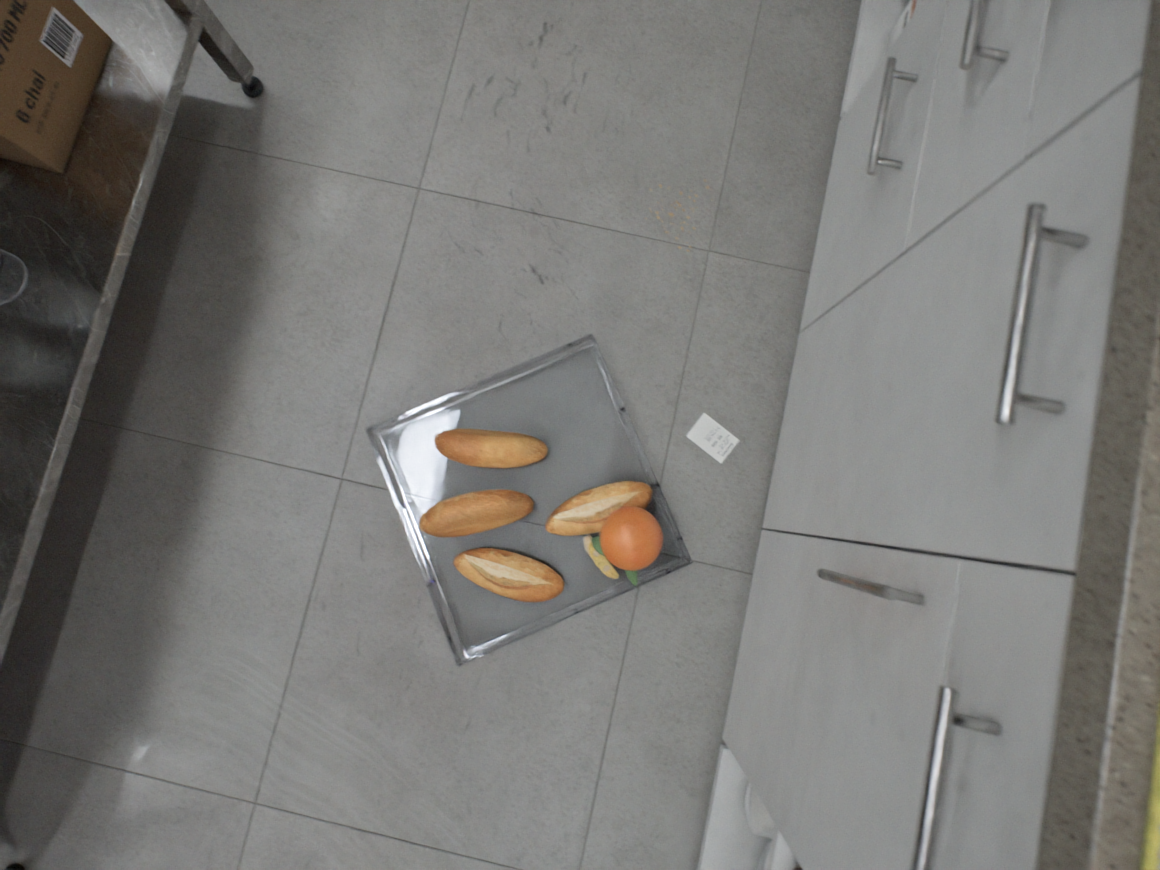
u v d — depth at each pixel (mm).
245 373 1305
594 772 1210
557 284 1322
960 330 645
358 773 1213
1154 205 408
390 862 1194
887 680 636
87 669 1239
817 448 976
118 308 1323
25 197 1099
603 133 1359
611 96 1369
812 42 1380
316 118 1368
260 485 1278
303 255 1333
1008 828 441
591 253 1329
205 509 1273
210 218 1344
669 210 1338
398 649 1239
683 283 1320
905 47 983
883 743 618
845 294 1004
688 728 1218
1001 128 653
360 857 1196
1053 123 568
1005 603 493
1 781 1216
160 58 1127
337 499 1274
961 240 683
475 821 1202
